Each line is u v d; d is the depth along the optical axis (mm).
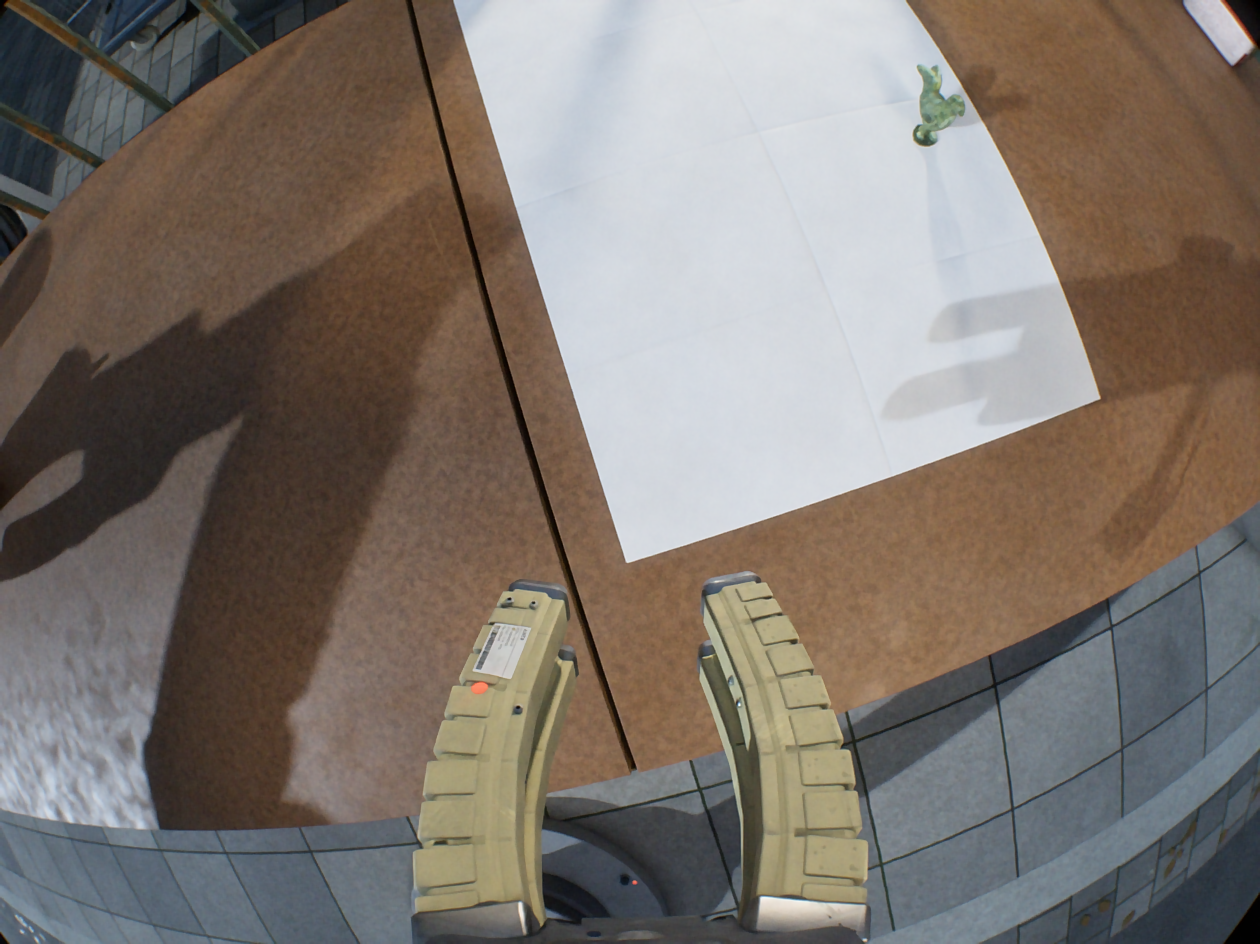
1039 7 292
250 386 337
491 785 128
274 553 331
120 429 349
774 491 302
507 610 177
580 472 313
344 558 325
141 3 1083
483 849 114
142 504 344
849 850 108
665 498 308
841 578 297
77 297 362
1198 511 272
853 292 301
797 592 299
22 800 364
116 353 353
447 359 323
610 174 317
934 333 296
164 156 357
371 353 328
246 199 344
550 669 172
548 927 100
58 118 1312
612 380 313
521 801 133
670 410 309
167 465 343
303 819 324
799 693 145
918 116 300
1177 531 274
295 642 327
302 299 335
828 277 303
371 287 330
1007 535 288
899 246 299
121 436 349
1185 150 276
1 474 369
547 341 318
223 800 331
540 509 315
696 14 316
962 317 295
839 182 304
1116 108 284
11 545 365
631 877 977
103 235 362
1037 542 286
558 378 316
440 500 320
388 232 330
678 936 96
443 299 325
